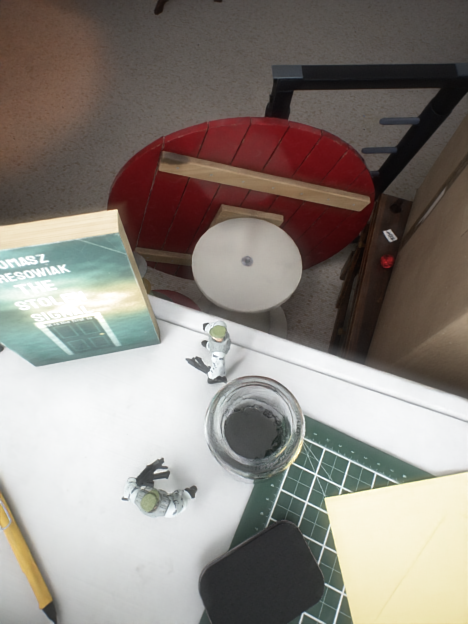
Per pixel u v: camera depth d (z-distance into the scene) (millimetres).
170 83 1939
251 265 967
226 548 333
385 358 747
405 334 688
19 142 1730
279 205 1027
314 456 365
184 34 2121
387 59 2085
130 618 310
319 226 1130
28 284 261
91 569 323
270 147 835
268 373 401
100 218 237
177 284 1445
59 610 311
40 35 2073
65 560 325
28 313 296
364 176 937
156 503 263
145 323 357
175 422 377
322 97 1932
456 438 379
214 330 316
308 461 363
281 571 307
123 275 276
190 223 1083
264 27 2175
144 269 721
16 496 345
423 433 380
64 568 323
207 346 385
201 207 1018
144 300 317
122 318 337
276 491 351
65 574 321
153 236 1135
